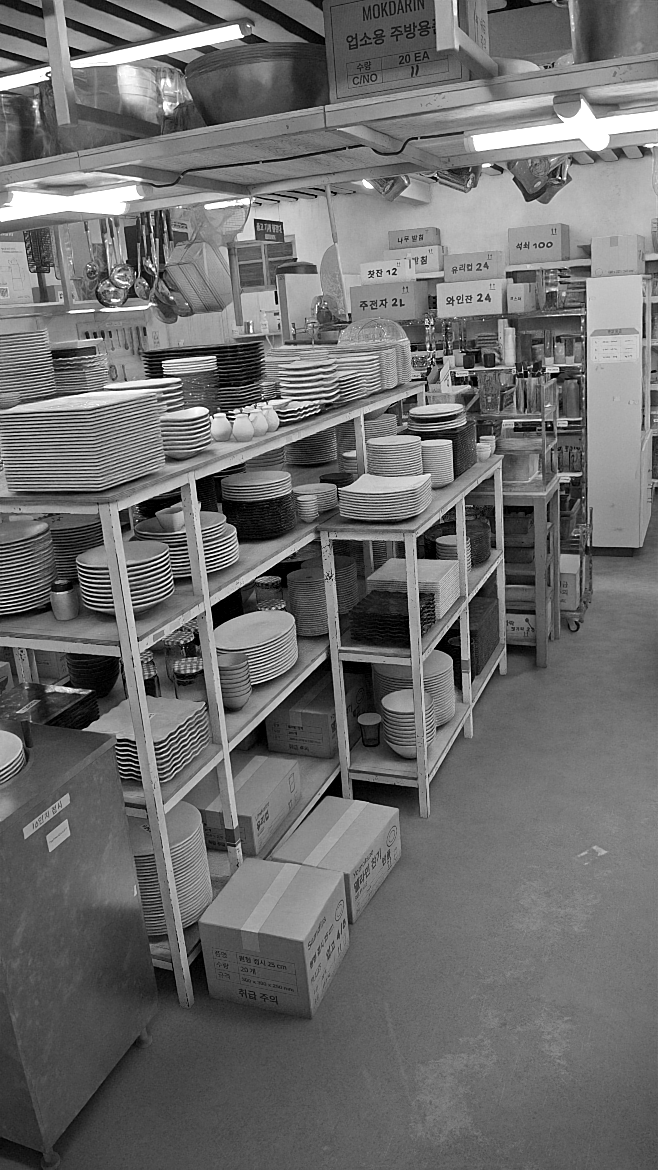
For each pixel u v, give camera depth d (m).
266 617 3.064
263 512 2.827
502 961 2.455
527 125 1.956
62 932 1.897
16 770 1.903
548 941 2.515
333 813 2.924
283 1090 2.095
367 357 3.579
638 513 5.884
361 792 3.386
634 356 5.604
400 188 3.634
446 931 2.595
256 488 2.815
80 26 3.082
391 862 2.897
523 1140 1.910
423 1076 2.102
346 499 2.949
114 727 2.349
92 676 2.788
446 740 3.387
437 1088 2.065
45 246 4.304
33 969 1.814
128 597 2.055
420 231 7.790
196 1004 2.390
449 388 4.442
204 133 1.886
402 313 6.131
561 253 7.360
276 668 2.849
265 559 2.679
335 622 3.082
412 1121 1.983
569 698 4.012
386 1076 2.111
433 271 7.823
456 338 8.320
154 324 9.211
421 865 2.914
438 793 3.334
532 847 2.956
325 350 3.513
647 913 2.589
